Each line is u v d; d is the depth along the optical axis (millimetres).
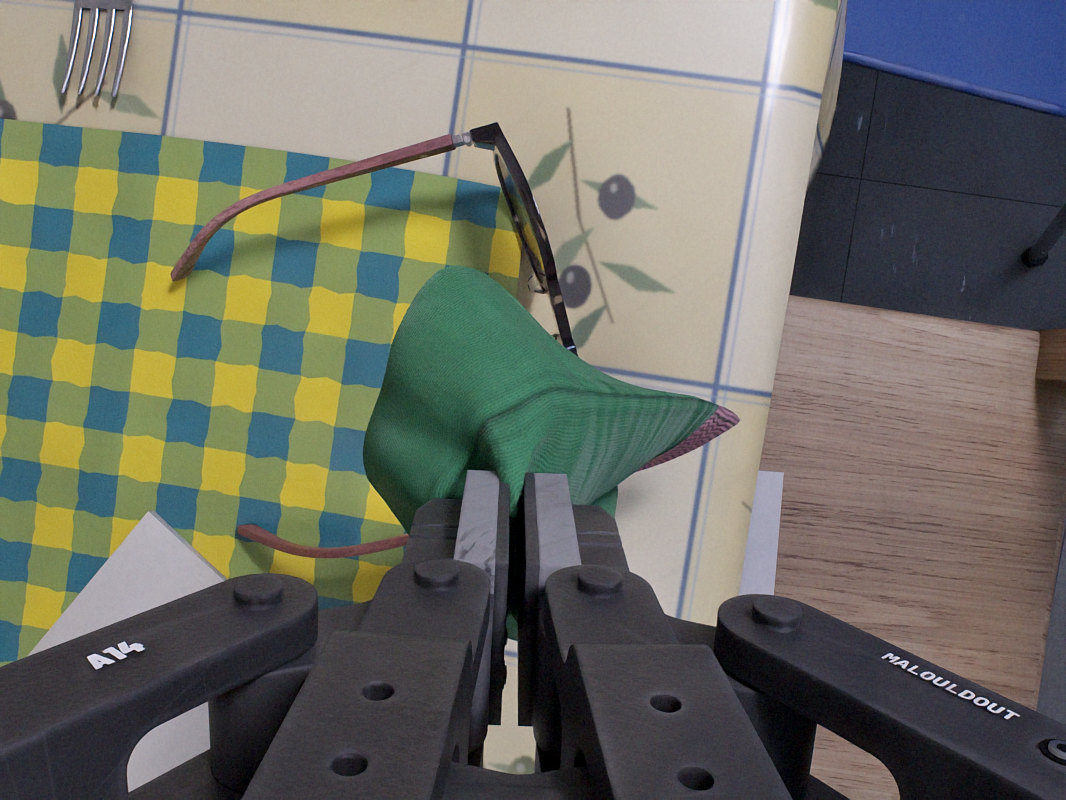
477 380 149
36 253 383
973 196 1059
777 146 357
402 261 370
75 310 382
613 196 363
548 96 364
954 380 629
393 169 369
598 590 99
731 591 369
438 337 163
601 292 365
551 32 363
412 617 93
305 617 93
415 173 368
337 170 331
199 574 376
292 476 376
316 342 374
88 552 385
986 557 632
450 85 367
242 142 375
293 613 92
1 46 382
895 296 1070
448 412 149
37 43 381
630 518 367
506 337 160
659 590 367
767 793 61
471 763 101
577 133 363
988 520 631
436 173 369
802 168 360
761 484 643
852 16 610
